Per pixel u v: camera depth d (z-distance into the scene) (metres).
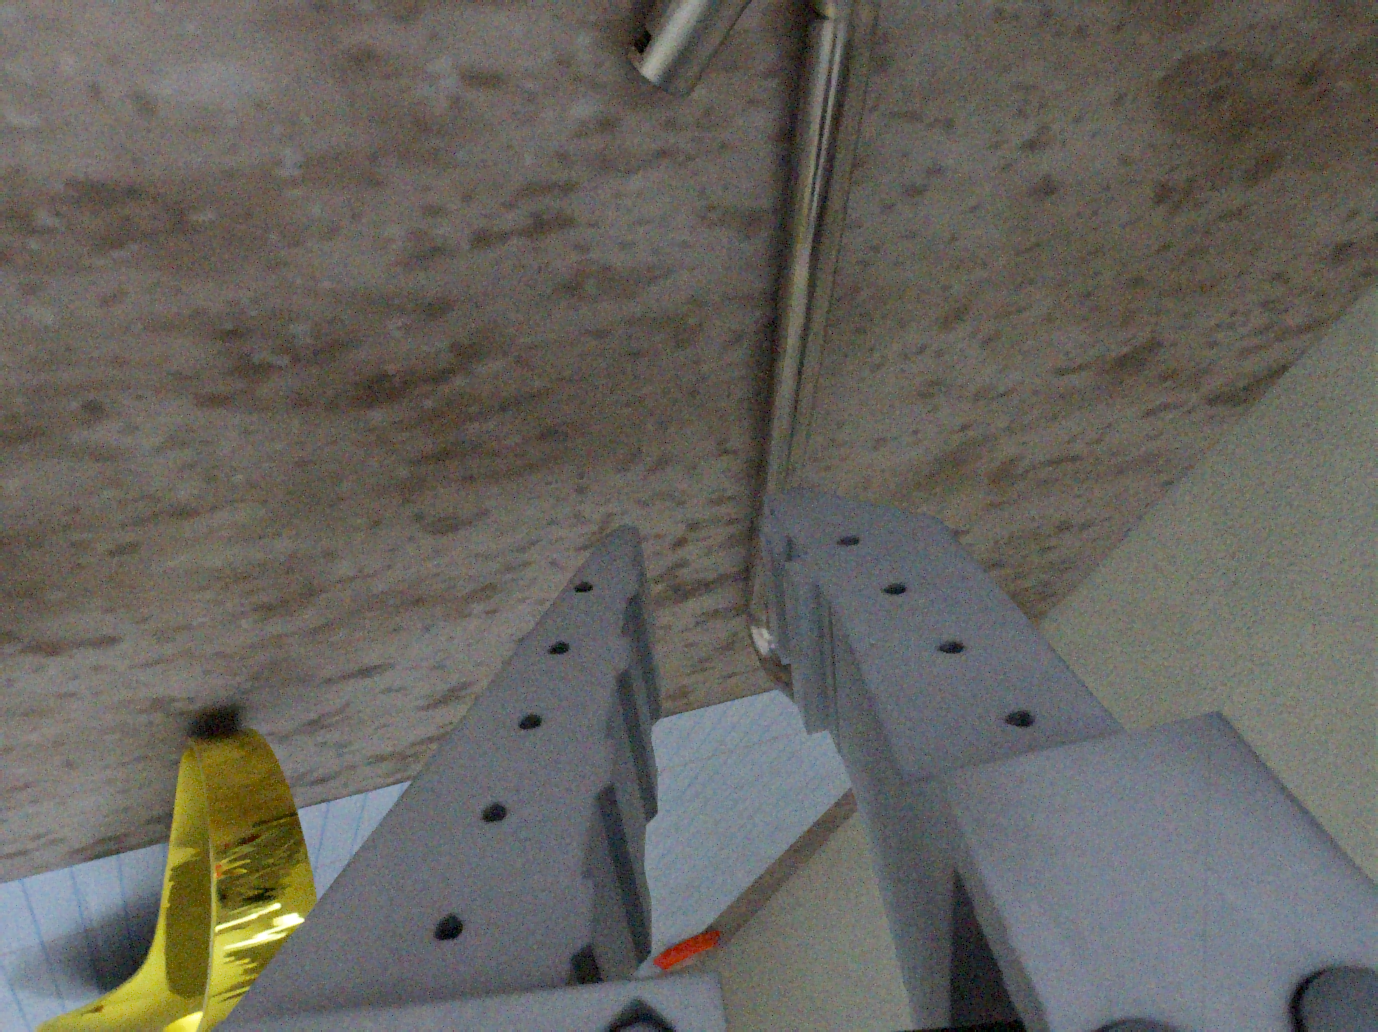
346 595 0.139
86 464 0.103
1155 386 0.189
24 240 0.082
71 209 0.082
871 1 0.088
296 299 0.097
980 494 0.196
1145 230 0.146
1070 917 0.051
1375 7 0.127
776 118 0.103
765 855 0.373
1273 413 0.213
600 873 0.075
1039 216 0.133
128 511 0.110
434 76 0.085
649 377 0.128
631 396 0.129
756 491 0.161
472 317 0.108
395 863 0.073
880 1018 0.386
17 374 0.091
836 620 0.092
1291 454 0.211
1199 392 0.199
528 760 0.081
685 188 0.105
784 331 0.123
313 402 0.108
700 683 0.215
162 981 0.175
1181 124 0.130
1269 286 0.175
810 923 0.421
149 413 0.101
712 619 0.192
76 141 0.078
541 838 0.073
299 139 0.085
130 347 0.094
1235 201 0.149
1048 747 0.073
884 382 0.150
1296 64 0.130
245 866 0.130
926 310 0.140
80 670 0.129
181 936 0.175
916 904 0.073
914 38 0.102
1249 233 0.158
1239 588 0.227
